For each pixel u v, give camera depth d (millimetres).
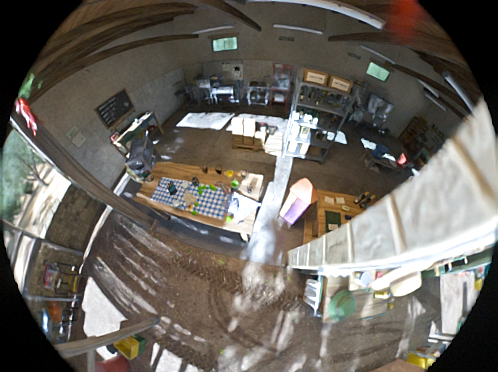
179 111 4526
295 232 2057
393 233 266
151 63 2521
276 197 2407
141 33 1600
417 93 2089
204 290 1585
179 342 1089
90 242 1739
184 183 1547
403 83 2188
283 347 1108
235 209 1384
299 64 3306
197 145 3228
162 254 1831
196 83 3900
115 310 1145
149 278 1591
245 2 1748
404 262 265
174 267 1737
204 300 1504
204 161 2917
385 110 3044
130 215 1493
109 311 1096
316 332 1188
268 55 3270
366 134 3798
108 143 2232
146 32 1707
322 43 2464
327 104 1934
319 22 1911
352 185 2542
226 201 1434
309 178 2636
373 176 2696
